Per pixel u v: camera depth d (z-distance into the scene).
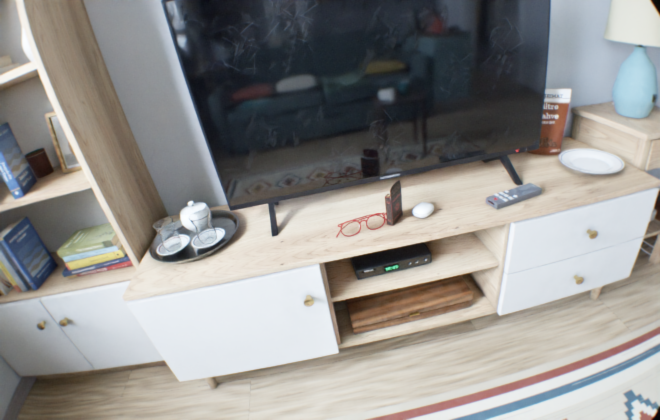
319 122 0.868
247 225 0.996
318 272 0.813
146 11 0.880
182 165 1.115
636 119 0.966
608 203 0.819
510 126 0.933
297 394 1.025
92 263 0.992
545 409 0.830
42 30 0.657
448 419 0.870
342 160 0.927
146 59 0.943
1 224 1.118
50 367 1.090
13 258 0.920
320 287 0.838
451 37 0.799
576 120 1.150
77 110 0.769
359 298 1.044
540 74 0.866
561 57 1.070
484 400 0.894
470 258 0.936
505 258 0.891
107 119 0.902
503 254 0.883
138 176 1.029
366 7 0.748
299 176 0.936
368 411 0.935
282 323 0.884
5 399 1.006
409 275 0.921
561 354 0.963
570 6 0.986
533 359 0.973
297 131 0.873
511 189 0.882
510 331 1.079
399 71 0.828
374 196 1.018
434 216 0.869
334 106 0.853
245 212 1.072
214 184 1.162
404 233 0.827
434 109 0.885
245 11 0.724
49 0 0.681
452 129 0.919
